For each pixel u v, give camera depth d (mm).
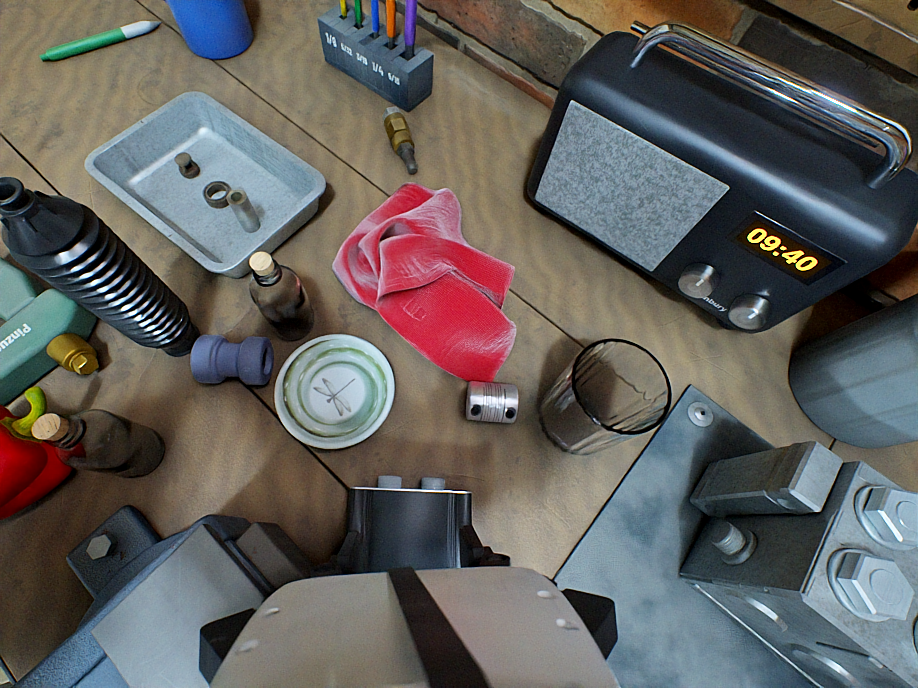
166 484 343
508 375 392
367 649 101
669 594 326
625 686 303
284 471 351
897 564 234
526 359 399
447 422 373
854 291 438
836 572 228
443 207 420
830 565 230
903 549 234
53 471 317
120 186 441
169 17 559
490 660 96
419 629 92
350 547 202
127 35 533
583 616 150
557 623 115
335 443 339
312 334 398
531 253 443
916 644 218
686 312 425
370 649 101
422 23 576
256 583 238
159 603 229
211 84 516
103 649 220
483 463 361
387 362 367
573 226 434
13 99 492
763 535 279
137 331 323
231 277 408
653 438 372
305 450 358
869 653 220
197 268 419
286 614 126
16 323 355
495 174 482
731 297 374
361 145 490
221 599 230
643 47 312
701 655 312
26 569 317
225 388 375
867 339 337
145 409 365
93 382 372
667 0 380
